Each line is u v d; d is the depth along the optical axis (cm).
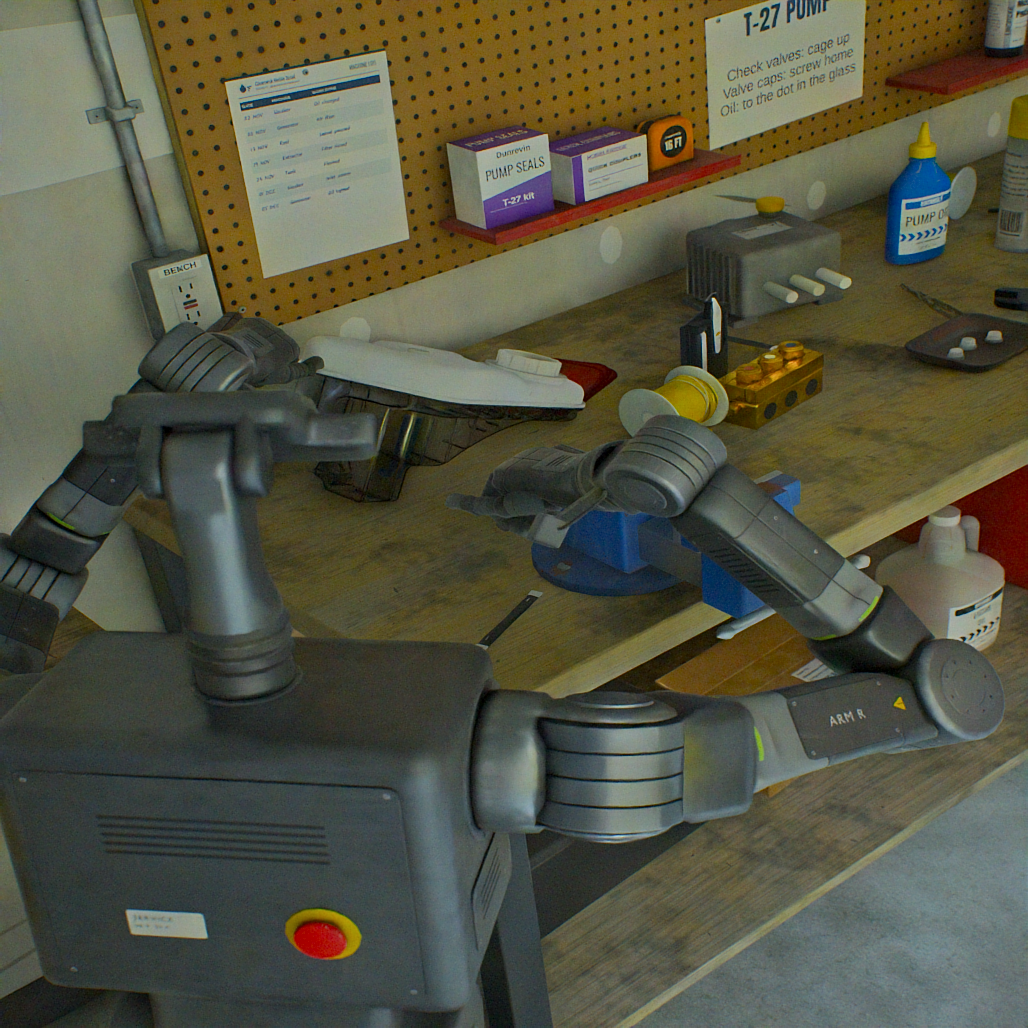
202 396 93.5
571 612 148.2
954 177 231.1
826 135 229.6
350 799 94.3
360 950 100.6
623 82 200.5
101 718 98.8
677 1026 206.6
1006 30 232.9
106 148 163.5
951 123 250.6
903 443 173.6
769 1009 208.1
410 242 190.5
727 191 225.3
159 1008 109.6
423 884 97.1
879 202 244.1
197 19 161.1
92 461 134.5
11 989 208.6
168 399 93.5
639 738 98.7
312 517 168.2
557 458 127.2
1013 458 172.8
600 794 98.6
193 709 99.2
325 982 102.5
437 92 183.2
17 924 203.9
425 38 179.0
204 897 100.5
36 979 210.3
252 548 96.7
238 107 168.1
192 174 168.2
